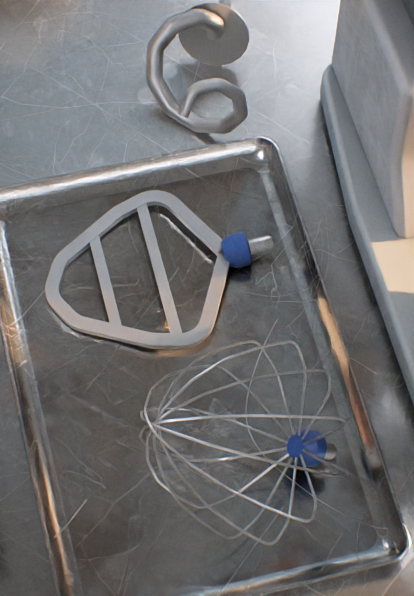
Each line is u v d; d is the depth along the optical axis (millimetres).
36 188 1114
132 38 1207
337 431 952
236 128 1163
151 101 1175
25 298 1078
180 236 1107
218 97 1178
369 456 1013
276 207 1120
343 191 1116
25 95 1176
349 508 1000
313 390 1045
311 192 1134
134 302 1078
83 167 1142
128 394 1040
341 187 1122
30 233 1106
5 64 1191
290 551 984
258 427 1030
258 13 1223
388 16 1012
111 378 1046
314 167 1146
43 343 1059
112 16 1219
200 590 969
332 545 987
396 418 1039
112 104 1173
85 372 1048
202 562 979
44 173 1138
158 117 1167
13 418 1034
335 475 917
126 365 1052
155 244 1090
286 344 1063
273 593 973
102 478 1008
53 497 997
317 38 1211
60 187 1118
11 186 1108
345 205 1114
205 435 1026
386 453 1026
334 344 1054
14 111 1168
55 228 1108
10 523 994
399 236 1075
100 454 1017
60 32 1209
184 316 1073
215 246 1086
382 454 1005
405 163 1044
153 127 1162
